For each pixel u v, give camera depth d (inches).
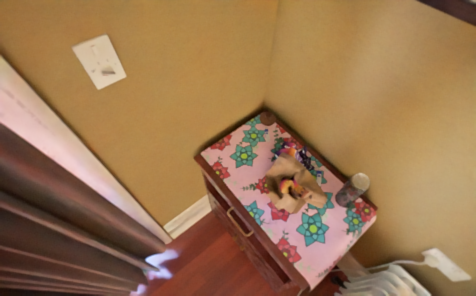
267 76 42.47
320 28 29.37
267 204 36.52
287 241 33.71
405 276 37.86
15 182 21.72
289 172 37.75
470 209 26.71
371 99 29.07
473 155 23.61
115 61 22.86
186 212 57.39
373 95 28.58
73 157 26.56
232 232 53.43
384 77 26.39
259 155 41.07
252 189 37.77
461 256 30.92
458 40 19.95
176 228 59.29
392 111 27.76
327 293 56.87
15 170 19.35
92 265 32.96
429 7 20.27
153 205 46.08
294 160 37.17
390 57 24.79
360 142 34.01
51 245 26.43
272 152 41.43
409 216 34.12
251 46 34.58
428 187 29.31
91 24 19.92
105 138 28.44
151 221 48.13
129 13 21.25
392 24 23.06
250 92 42.29
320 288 57.40
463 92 21.54
